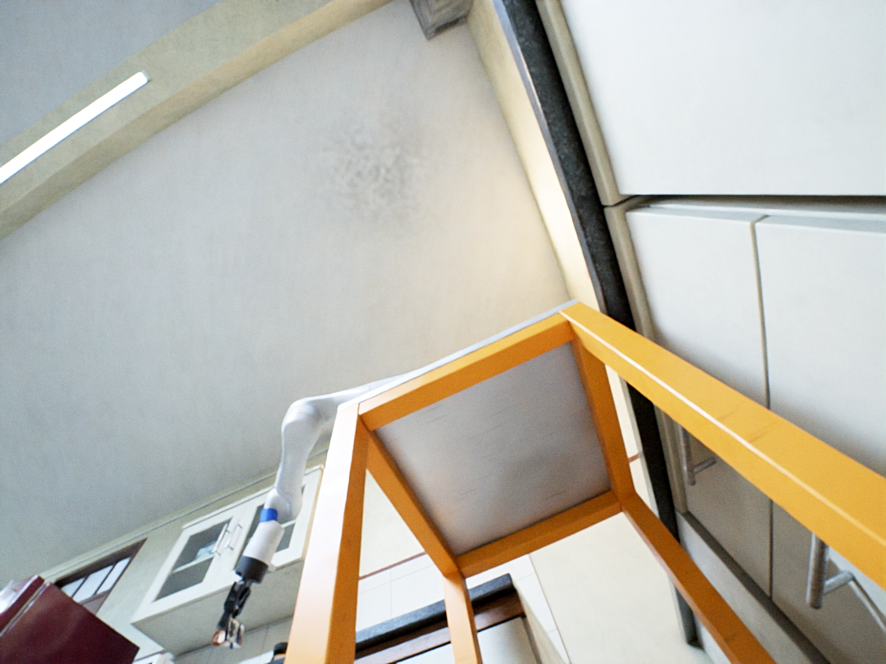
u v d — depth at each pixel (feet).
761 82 0.676
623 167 1.260
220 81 5.722
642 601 3.318
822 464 0.655
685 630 2.767
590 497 2.221
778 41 0.609
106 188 6.429
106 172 6.333
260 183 6.777
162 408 8.161
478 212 7.453
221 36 5.135
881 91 0.507
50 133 5.265
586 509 2.168
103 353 7.539
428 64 6.378
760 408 0.826
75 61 5.639
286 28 5.235
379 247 7.484
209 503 8.746
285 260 7.351
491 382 1.849
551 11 1.132
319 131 6.582
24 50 5.467
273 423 8.618
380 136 6.739
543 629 2.541
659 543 1.798
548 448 2.040
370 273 7.651
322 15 5.367
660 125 0.996
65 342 7.346
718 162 0.871
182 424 8.362
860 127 0.555
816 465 0.659
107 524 9.166
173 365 7.832
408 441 1.917
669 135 0.983
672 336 1.468
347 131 6.640
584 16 1.050
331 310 7.830
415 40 6.210
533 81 1.278
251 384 8.208
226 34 5.134
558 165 1.419
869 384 0.735
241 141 6.471
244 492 8.546
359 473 1.411
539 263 7.973
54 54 5.555
